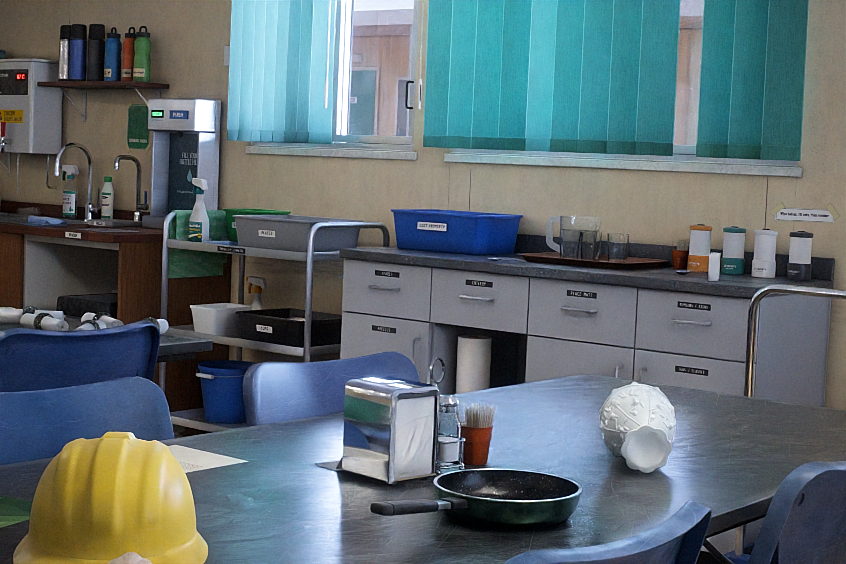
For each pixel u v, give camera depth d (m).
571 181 5.254
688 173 4.964
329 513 2.004
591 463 2.419
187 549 1.717
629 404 2.412
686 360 4.399
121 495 1.663
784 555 2.084
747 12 4.694
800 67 4.638
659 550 1.714
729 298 4.303
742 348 4.283
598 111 5.072
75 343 3.264
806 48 4.684
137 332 3.399
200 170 6.259
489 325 4.845
